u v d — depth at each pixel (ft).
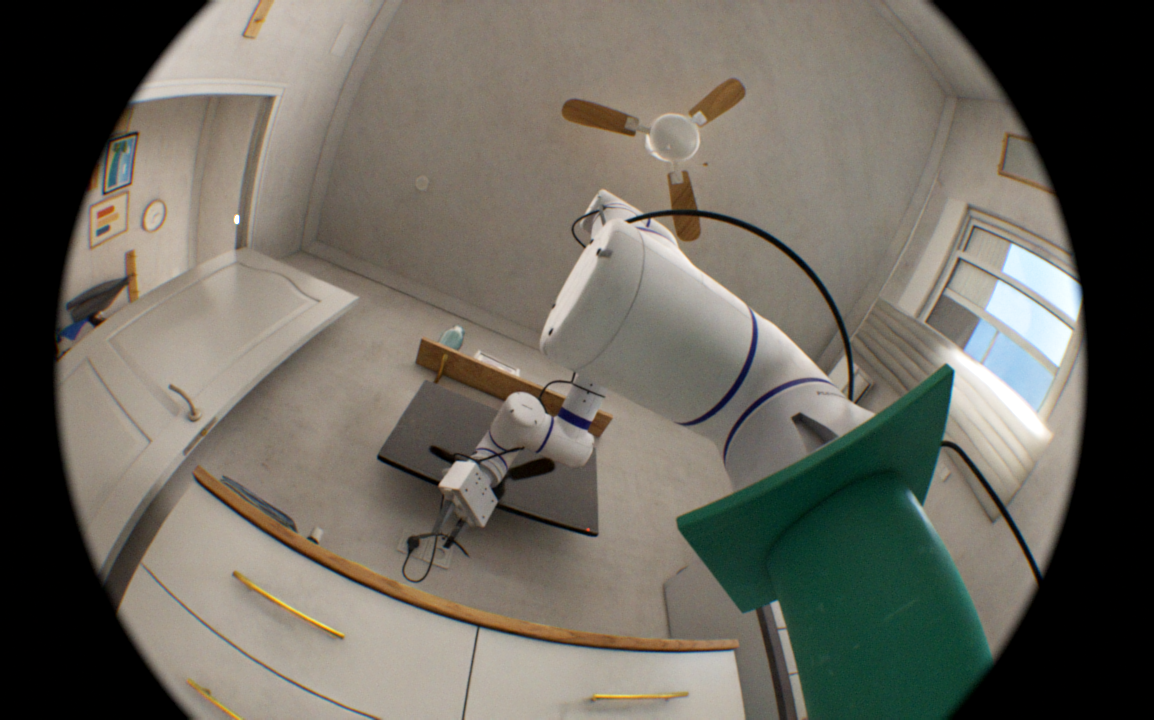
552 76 4.922
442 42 4.438
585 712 1.330
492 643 1.529
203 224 5.849
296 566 1.310
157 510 1.492
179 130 3.317
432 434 3.574
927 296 4.878
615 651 1.743
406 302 6.668
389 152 5.590
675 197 5.149
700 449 7.170
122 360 1.597
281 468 2.859
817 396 0.893
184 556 0.862
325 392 3.980
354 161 5.619
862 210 5.638
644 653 1.784
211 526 1.112
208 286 3.220
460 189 6.053
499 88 5.038
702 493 5.927
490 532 3.641
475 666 1.373
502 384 5.483
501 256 6.740
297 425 3.372
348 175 5.764
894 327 5.269
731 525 0.701
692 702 1.516
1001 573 1.540
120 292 3.461
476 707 1.171
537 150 5.680
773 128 5.089
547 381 6.693
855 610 0.433
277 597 1.109
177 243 5.335
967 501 2.855
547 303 7.222
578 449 2.822
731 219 0.852
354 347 4.926
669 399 1.082
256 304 3.583
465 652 1.420
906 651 0.277
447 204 6.199
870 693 0.272
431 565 2.792
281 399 3.486
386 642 1.266
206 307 2.969
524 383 5.460
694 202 5.112
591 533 3.463
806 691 0.432
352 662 1.080
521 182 5.996
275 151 3.927
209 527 1.099
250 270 4.016
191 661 0.475
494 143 5.605
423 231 6.467
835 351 7.280
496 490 3.385
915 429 0.563
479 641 1.509
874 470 0.626
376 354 5.063
